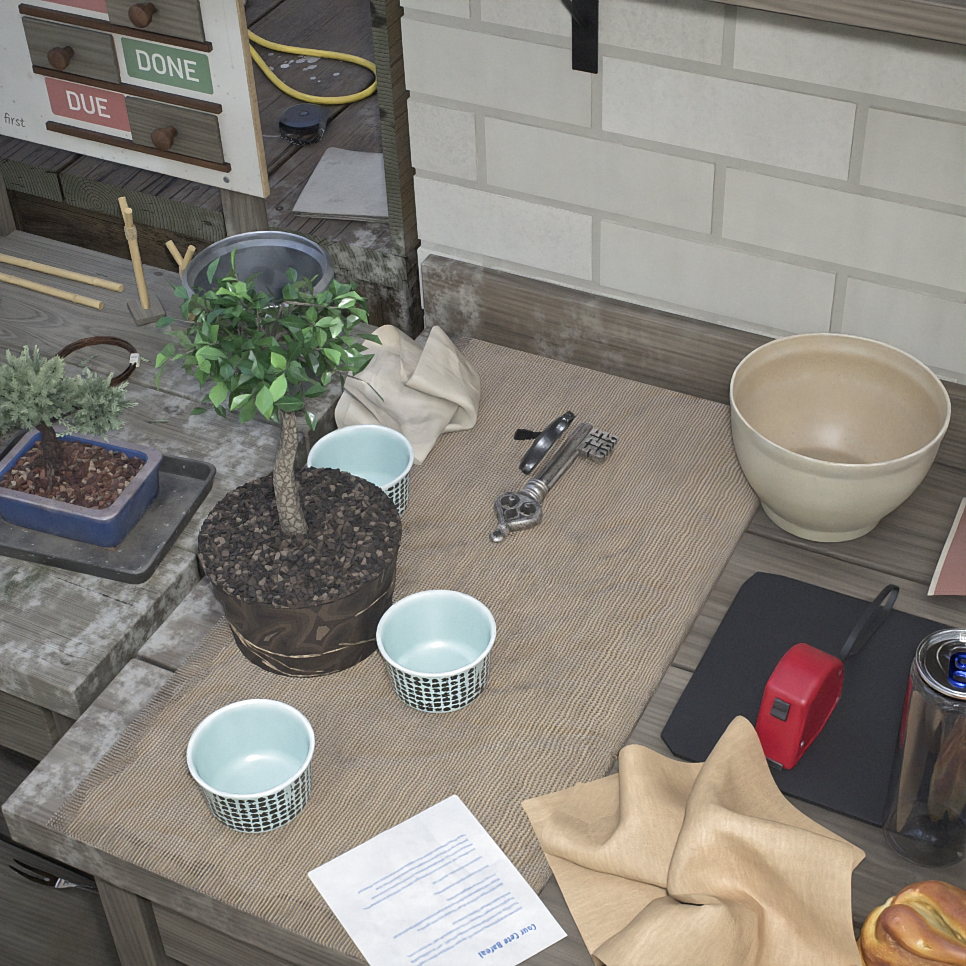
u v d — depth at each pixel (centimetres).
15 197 180.9
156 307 159.7
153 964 123.4
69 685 124.1
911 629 120.2
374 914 103.7
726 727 114.0
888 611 121.3
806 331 138.9
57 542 135.7
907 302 132.7
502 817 109.1
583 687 117.4
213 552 116.8
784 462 120.4
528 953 101.5
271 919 104.3
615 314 140.4
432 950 101.6
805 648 110.7
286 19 198.8
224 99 145.2
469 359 147.2
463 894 104.6
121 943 123.6
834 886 96.5
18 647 127.3
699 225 137.5
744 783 106.4
